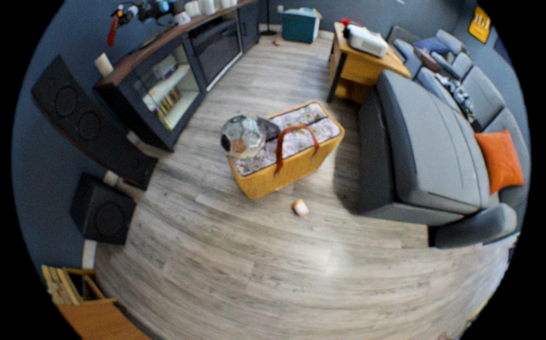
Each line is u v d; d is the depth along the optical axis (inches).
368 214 23.94
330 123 23.88
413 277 18.86
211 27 34.53
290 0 56.43
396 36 46.49
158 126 27.50
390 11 40.04
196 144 36.56
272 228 27.44
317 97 44.00
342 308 18.75
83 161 19.64
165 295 19.37
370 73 29.75
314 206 29.21
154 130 26.65
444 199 11.53
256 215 28.64
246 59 56.62
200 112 41.92
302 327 17.38
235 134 16.42
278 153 19.70
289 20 56.20
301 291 21.45
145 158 29.96
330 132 23.14
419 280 17.91
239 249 25.54
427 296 14.43
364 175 27.70
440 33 25.44
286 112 24.71
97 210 16.46
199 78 35.74
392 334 11.59
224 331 16.70
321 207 29.06
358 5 46.39
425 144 14.36
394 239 24.42
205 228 27.27
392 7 37.20
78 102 10.12
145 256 23.13
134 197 29.63
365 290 20.02
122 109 21.64
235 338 15.93
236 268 23.78
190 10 29.52
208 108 42.55
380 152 23.09
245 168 20.41
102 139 17.17
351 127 38.49
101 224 17.11
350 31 25.79
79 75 12.29
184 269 22.95
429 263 19.35
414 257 21.35
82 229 12.48
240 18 40.97
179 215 28.28
